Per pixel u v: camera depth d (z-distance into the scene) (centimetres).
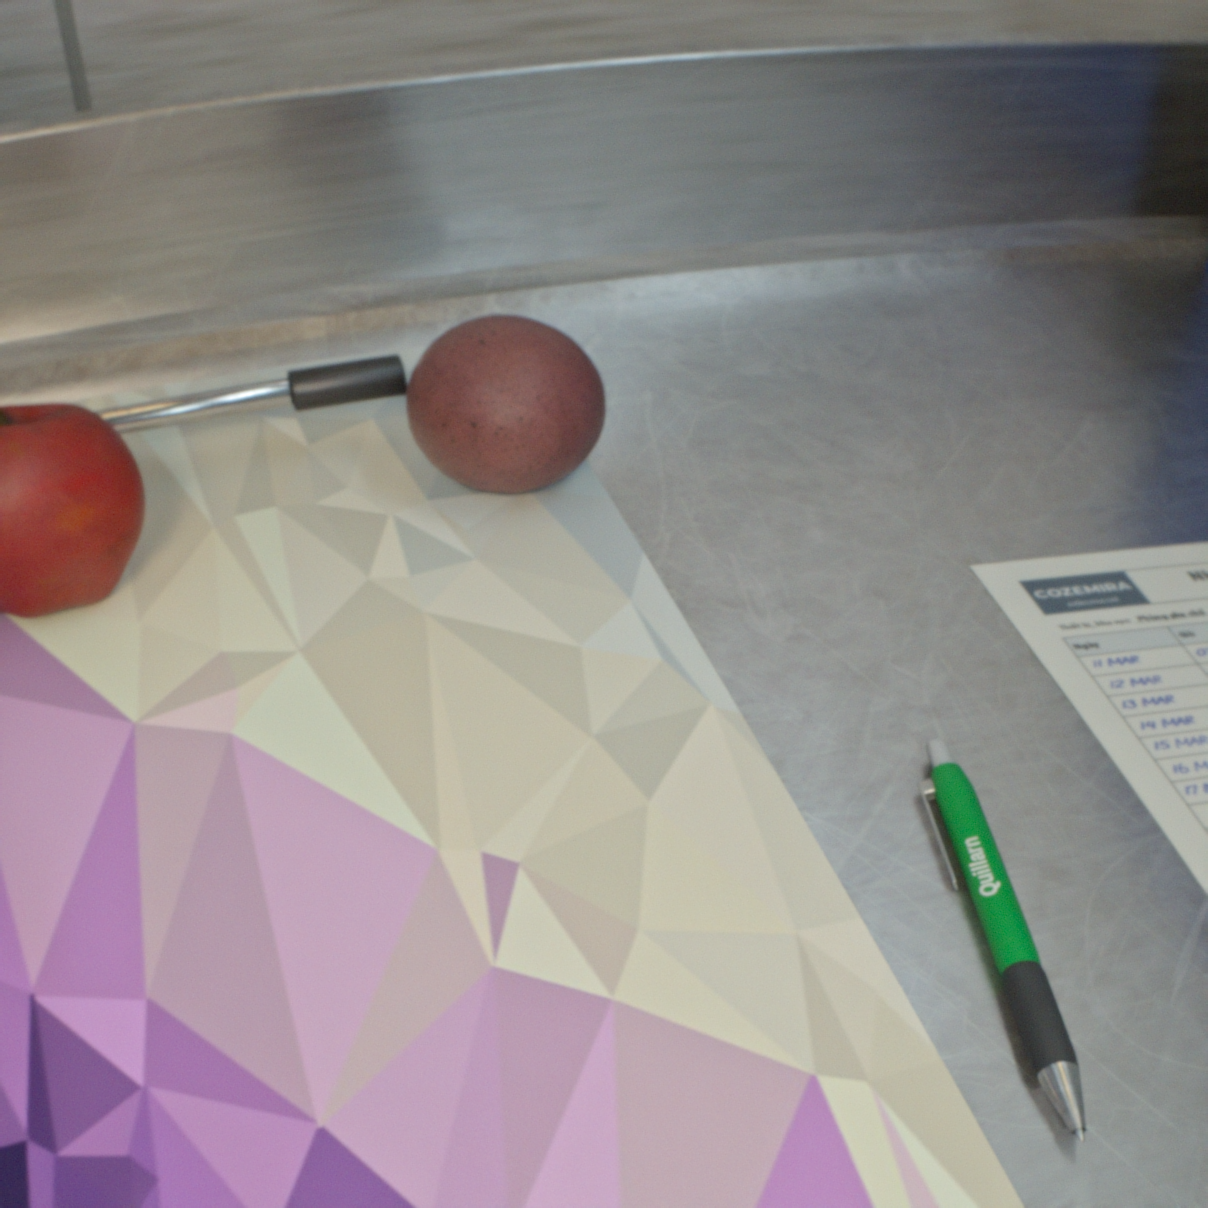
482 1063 37.4
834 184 60.4
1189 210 64.7
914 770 43.7
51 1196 35.1
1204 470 53.7
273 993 38.7
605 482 52.6
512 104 54.7
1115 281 63.2
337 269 58.7
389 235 58.0
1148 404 56.5
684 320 60.1
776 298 61.4
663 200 59.5
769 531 50.8
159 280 57.1
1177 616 48.1
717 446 54.1
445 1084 37.0
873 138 59.0
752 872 41.1
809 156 59.2
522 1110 36.5
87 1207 35.0
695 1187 35.3
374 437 54.3
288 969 39.1
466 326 48.1
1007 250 64.1
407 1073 37.2
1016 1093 37.0
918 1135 36.1
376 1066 37.3
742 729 44.4
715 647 47.0
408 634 47.2
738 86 56.0
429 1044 37.7
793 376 57.3
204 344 59.0
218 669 46.3
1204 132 61.5
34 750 44.2
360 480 52.5
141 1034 37.9
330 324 59.8
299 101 52.7
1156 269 64.1
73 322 57.6
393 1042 37.7
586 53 54.6
